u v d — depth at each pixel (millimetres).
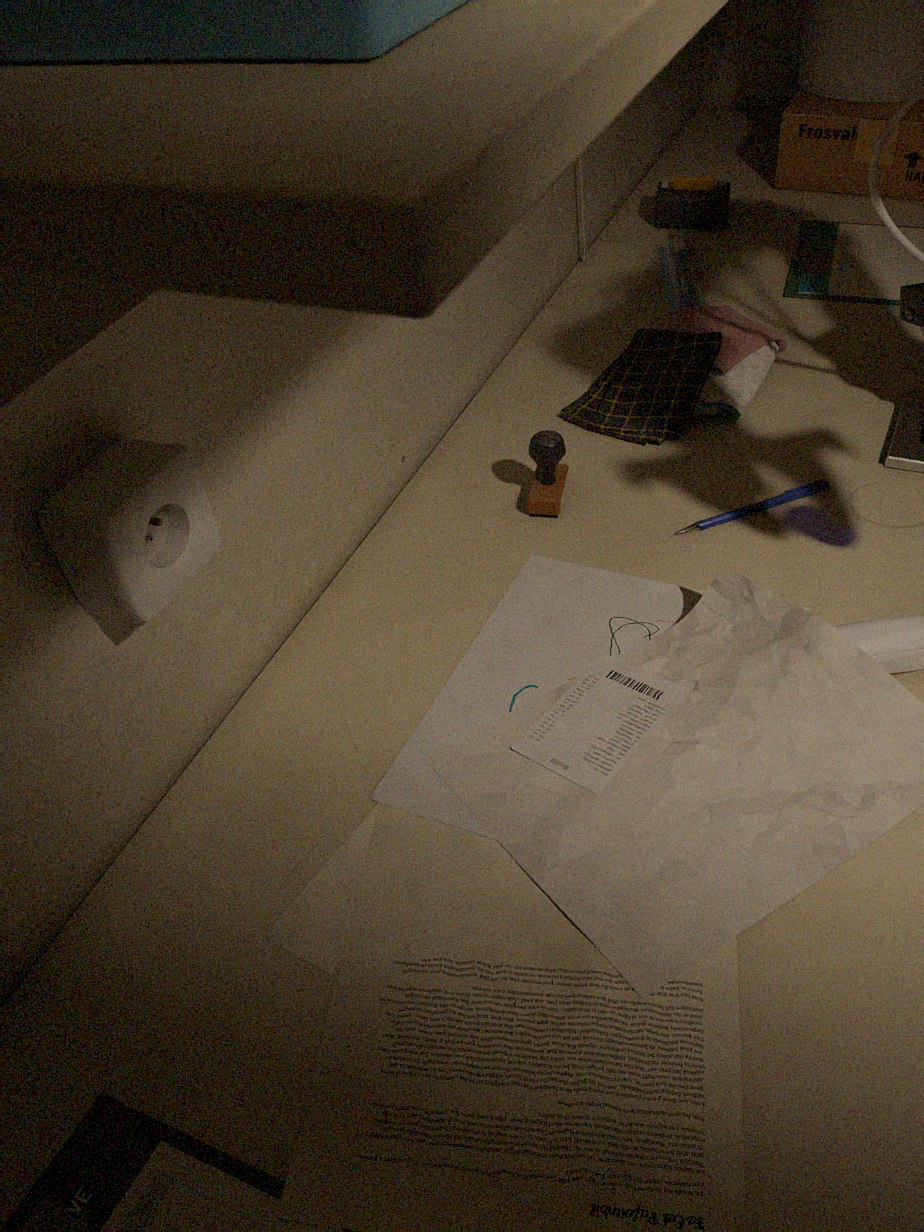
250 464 690
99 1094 537
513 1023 550
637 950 574
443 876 621
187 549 573
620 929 583
